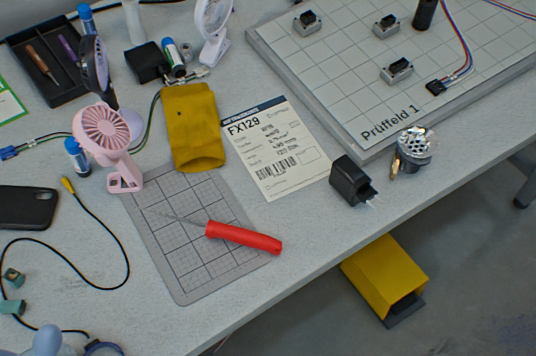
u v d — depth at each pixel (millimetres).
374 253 1876
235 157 1166
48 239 1069
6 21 1322
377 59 1264
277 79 1270
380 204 1117
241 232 1036
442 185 1141
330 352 1863
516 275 2008
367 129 1171
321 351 1864
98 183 1130
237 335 1884
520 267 2023
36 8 1339
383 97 1212
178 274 1035
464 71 1245
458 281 1992
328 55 1269
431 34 1302
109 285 1026
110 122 999
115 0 1378
